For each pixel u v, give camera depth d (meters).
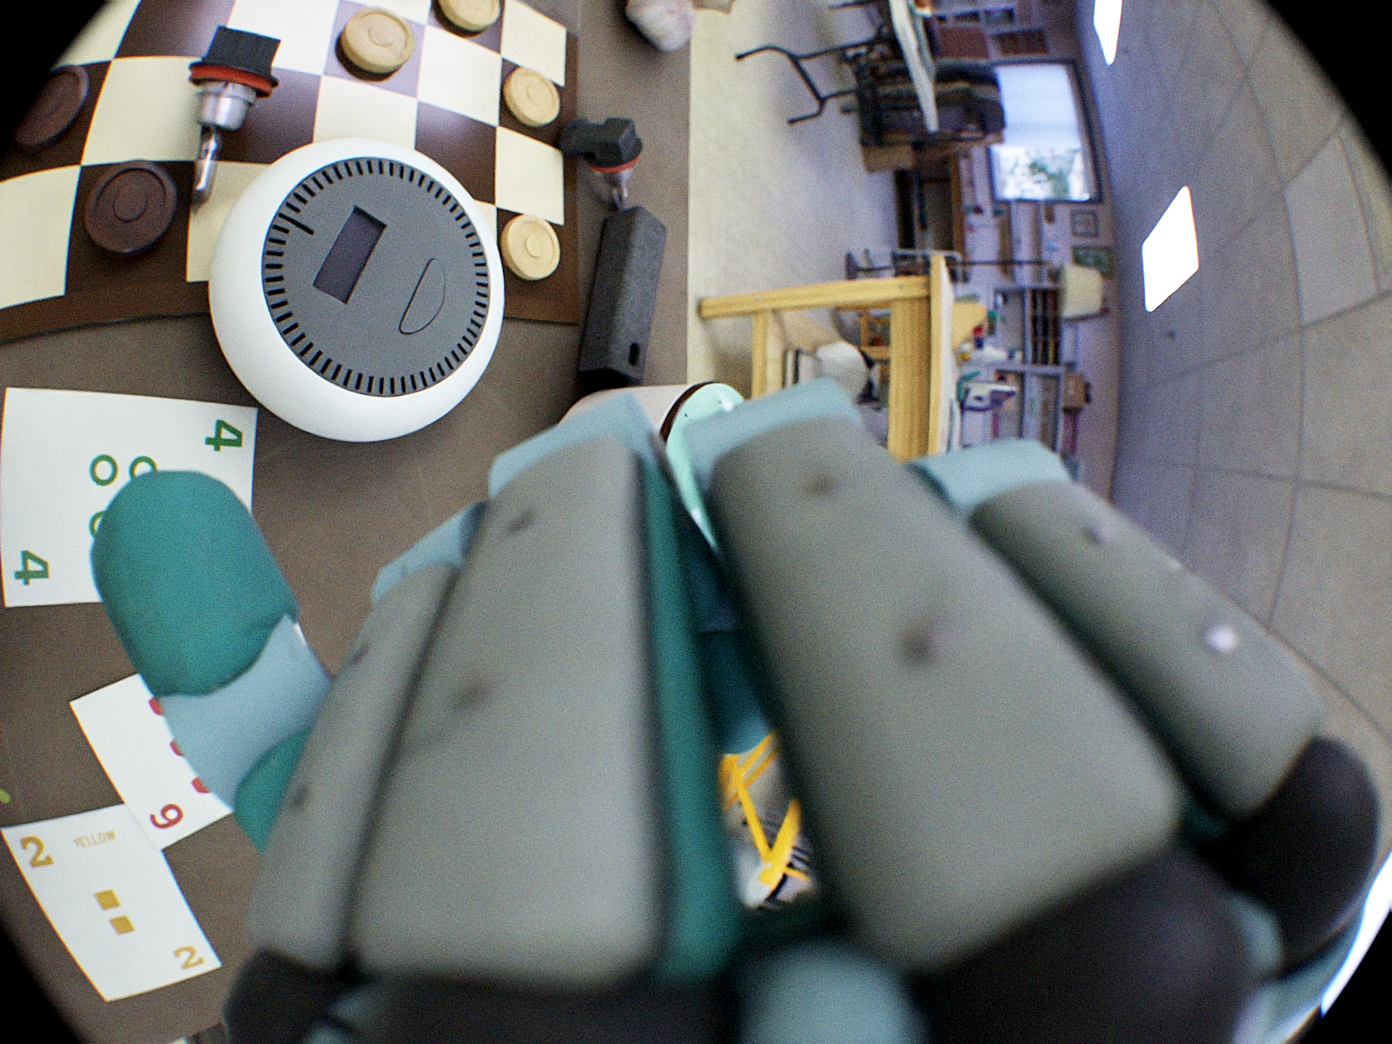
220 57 0.061
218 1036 0.224
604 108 0.224
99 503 0.085
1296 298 0.912
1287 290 0.962
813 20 2.155
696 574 0.059
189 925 0.097
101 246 0.065
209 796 0.114
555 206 0.212
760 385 1.484
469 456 0.202
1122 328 3.487
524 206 0.197
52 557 0.072
